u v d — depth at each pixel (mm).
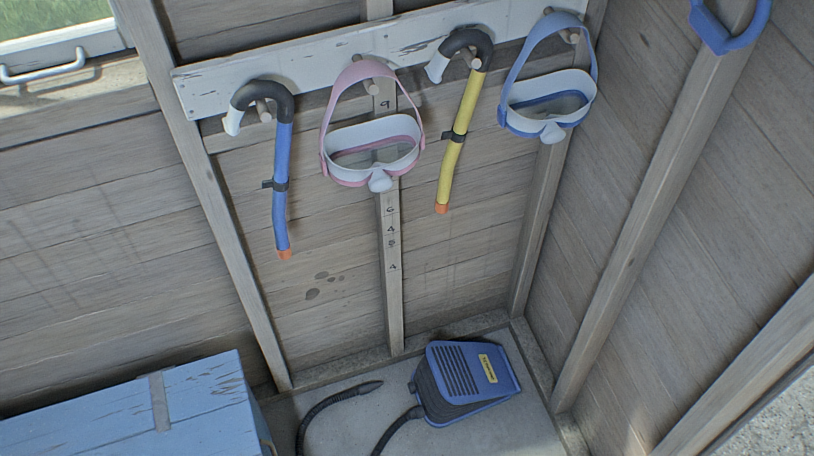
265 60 1004
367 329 1926
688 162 1052
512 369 2034
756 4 812
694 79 932
